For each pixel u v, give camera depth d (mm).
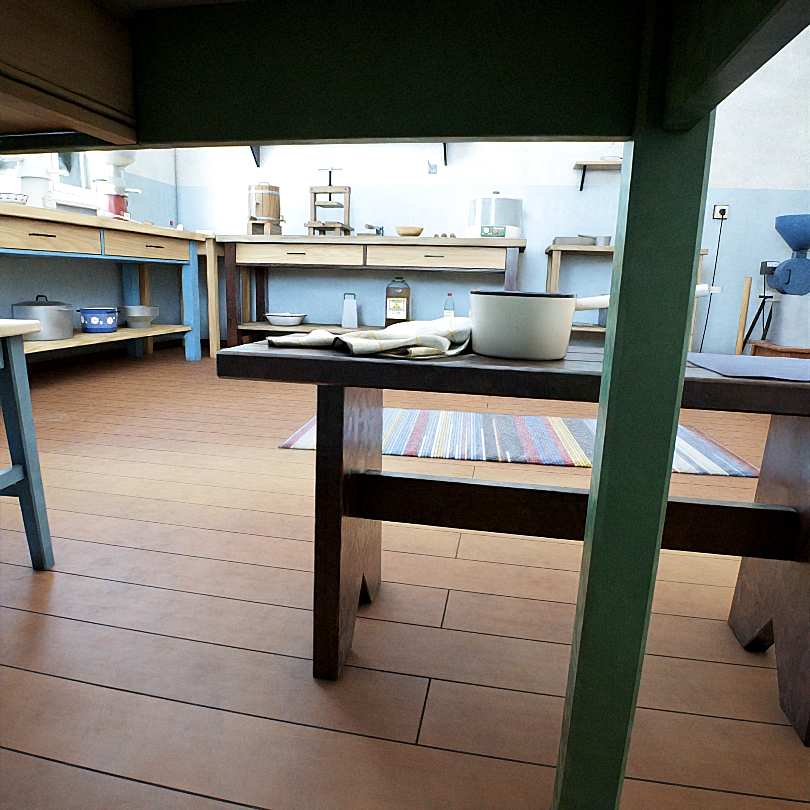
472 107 410
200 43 436
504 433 2056
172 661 785
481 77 404
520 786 601
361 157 3925
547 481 1577
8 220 2191
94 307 3132
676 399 410
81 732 651
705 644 857
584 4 383
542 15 389
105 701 702
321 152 3969
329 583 740
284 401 2509
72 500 1335
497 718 700
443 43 404
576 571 1077
